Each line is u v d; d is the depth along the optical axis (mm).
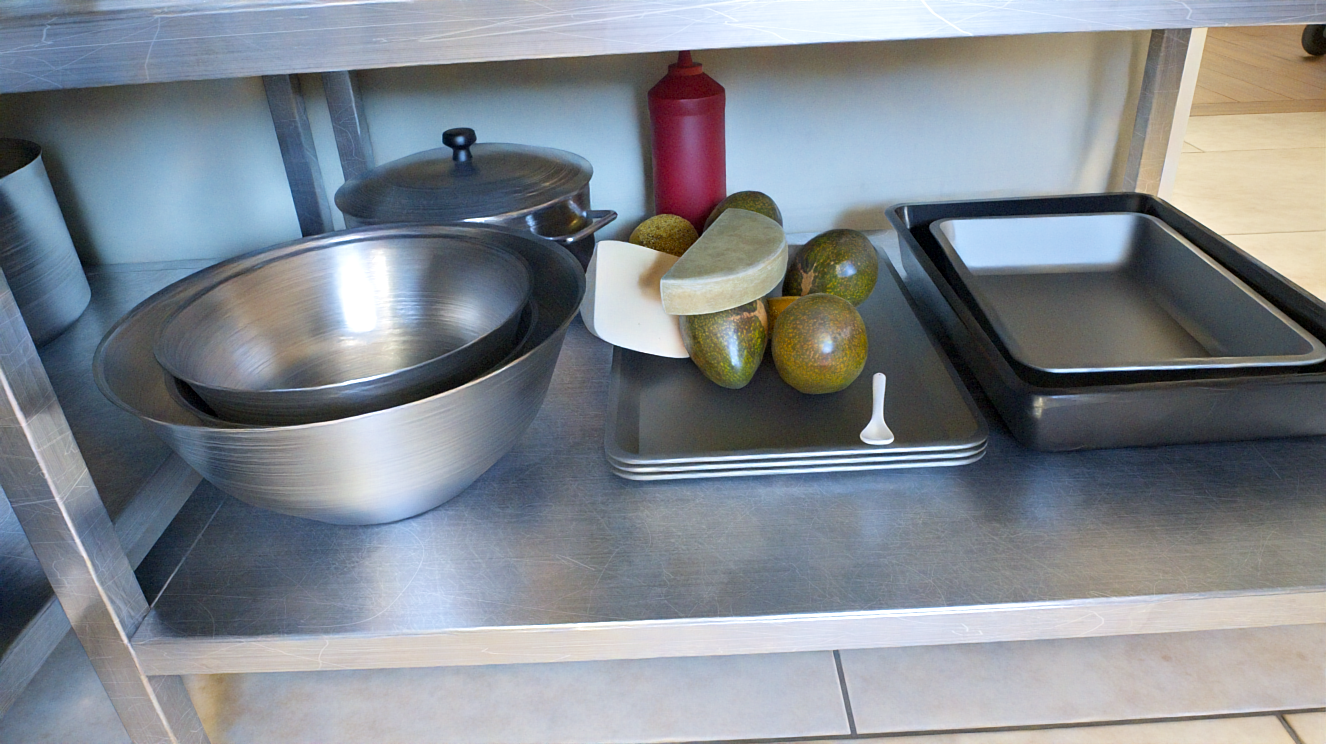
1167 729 644
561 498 628
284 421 528
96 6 372
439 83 995
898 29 363
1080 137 1031
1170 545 553
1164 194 1065
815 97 1007
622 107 1011
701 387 722
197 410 537
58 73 368
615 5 358
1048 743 640
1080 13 361
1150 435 630
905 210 933
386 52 366
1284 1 359
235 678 731
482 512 618
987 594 525
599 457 670
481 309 696
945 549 561
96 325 927
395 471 528
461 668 731
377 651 530
